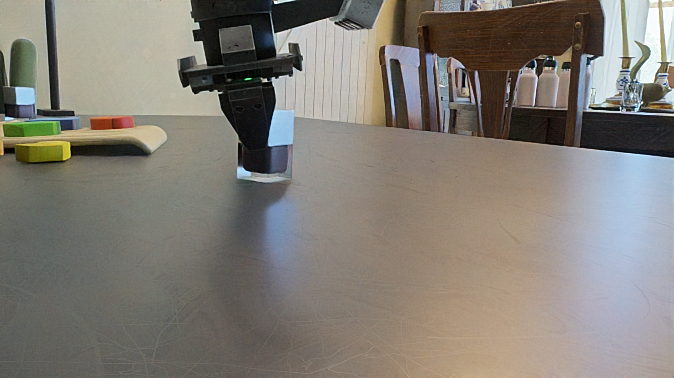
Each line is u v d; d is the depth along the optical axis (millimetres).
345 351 157
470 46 1376
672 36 3486
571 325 184
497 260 254
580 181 527
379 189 429
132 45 2504
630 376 151
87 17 2358
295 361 150
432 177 507
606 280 233
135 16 2489
